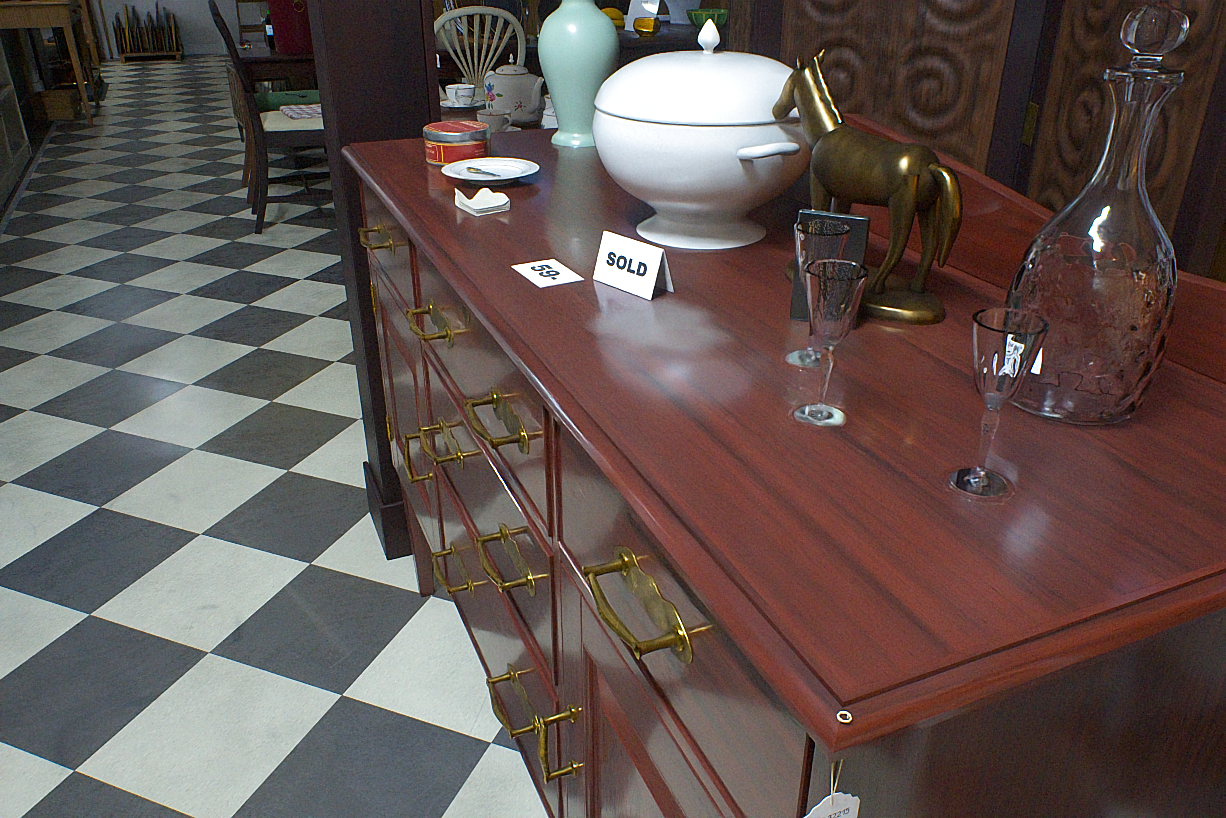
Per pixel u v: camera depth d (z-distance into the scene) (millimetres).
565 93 1530
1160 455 653
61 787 1526
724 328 857
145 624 1883
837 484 617
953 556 547
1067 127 1105
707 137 965
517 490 974
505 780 1542
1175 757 628
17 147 5448
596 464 666
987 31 1199
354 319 1932
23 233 4271
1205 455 653
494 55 4316
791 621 495
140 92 7897
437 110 1729
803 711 454
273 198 4226
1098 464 641
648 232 1110
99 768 1561
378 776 1548
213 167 5452
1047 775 566
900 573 532
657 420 696
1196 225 840
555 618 929
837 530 570
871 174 854
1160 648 558
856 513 587
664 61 1017
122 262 3908
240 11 10220
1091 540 562
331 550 2109
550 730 1026
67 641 1838
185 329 3261
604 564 699
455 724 1650
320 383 2879
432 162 1437
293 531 2174
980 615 500
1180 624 514
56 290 3605
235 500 2291
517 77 2633
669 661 659
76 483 2358
